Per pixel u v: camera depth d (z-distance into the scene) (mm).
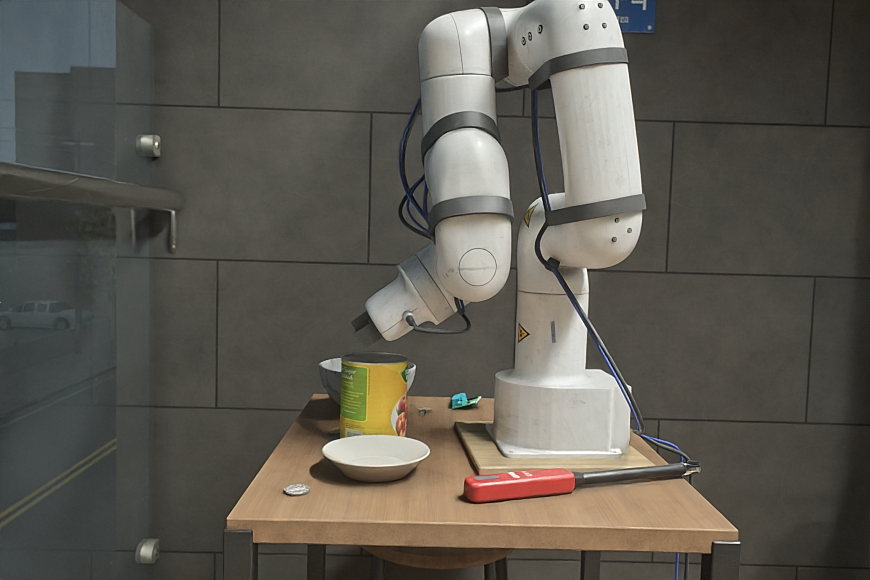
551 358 821
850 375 1538
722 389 1537
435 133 761
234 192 1496
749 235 1515
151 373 1520
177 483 1536
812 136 1503
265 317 1514
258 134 1488
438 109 771
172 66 1477
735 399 1539
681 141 1500
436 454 837
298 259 1507
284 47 1477
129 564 1547
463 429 911
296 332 1517
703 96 1494
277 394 1526
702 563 664
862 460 1551
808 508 1557
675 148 1501
